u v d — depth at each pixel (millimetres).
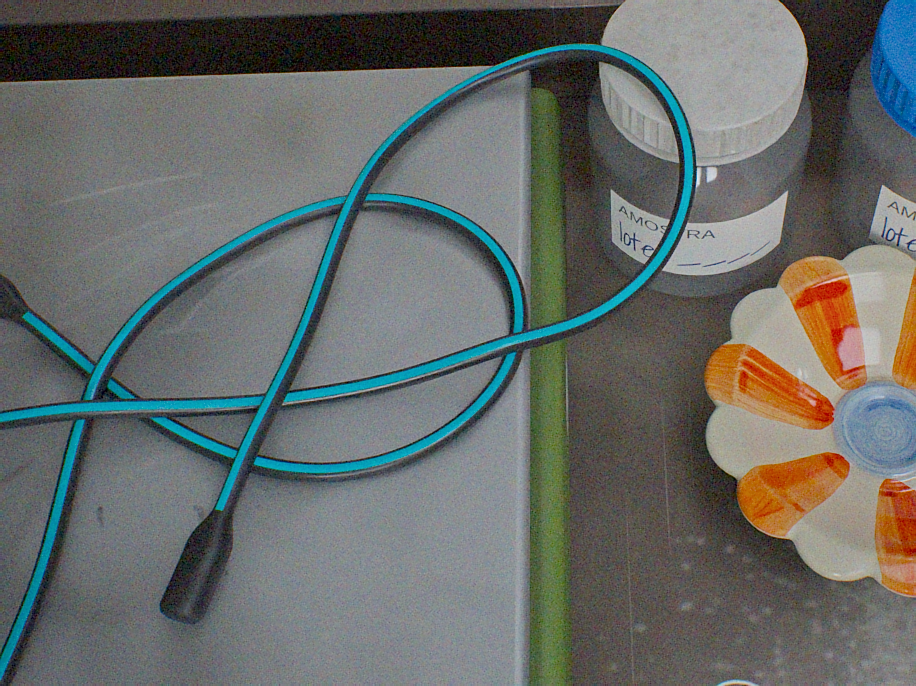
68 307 451
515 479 413
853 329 522
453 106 494
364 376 434
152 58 584
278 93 499
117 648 387
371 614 391
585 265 564
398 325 444
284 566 400
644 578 490
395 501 410
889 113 494
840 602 483
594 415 526
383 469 410
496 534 403
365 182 461
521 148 483
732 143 477
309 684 380
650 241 521
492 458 417
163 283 455
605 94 490
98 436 424
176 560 401
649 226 513
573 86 607
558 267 480
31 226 469
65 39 573
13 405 431
